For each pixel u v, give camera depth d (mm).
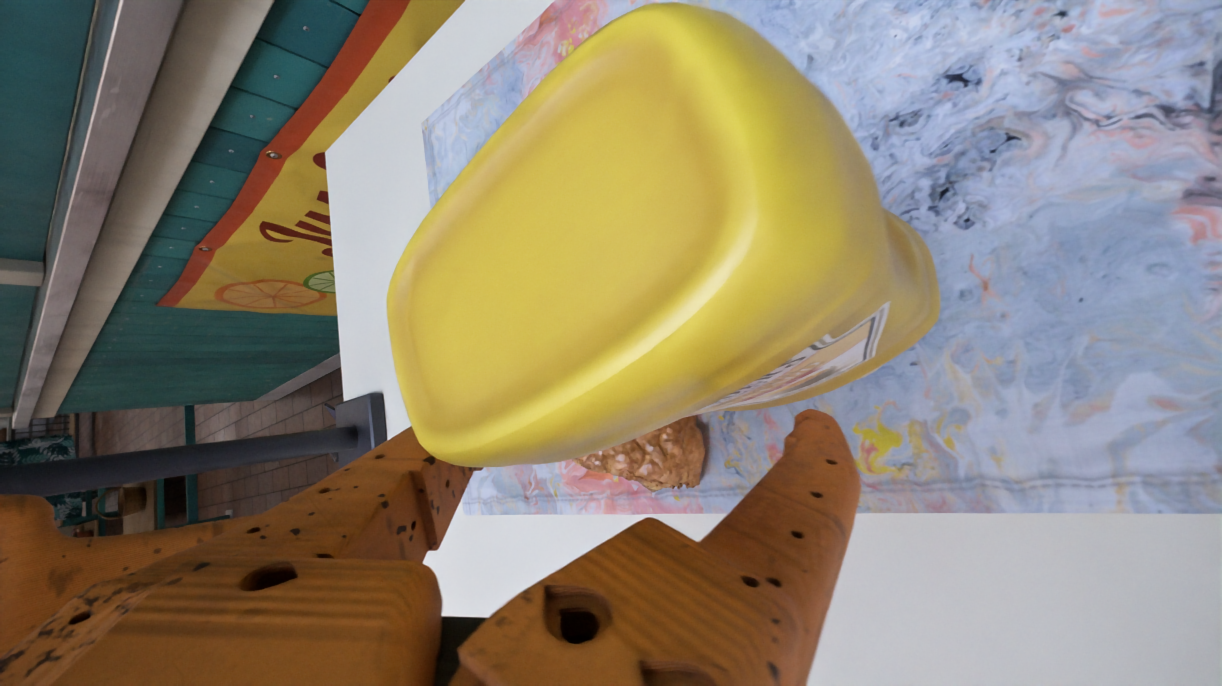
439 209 69
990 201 148
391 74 649
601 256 52
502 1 296
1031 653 141
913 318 102
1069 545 136
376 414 368
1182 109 125
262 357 1868
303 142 743
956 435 152
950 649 152
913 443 159
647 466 190
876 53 168
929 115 158
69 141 727
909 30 162
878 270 54
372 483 75
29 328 1336
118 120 585
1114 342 131
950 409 153
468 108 314
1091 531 134
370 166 397
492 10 302
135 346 1488
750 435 193
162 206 821
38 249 943
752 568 58
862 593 168
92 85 564
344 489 74
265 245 1027
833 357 96
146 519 3823
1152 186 127
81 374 1651
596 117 52
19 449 2634
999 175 147
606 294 51
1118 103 132
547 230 57
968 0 152
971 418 149
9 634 83
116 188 756
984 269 148
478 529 300
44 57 571
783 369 82
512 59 288
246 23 535
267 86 639
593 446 66
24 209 823
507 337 61
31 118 650
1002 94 147
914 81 161
